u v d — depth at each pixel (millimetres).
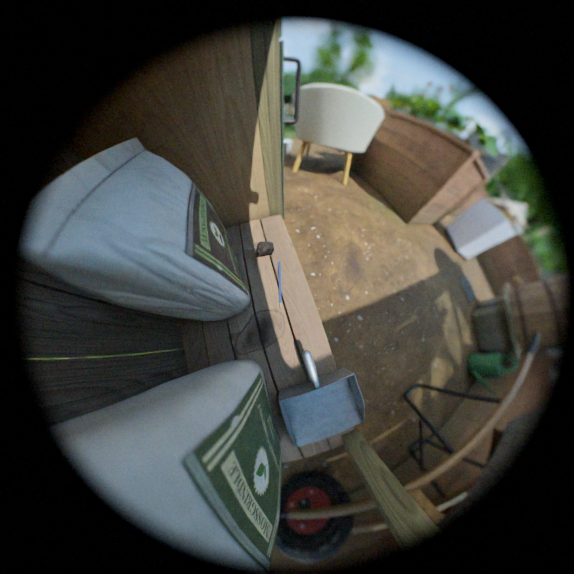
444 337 507
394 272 624
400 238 720
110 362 103
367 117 331
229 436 83
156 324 268
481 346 431
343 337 512
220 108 95
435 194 445
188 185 149
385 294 579
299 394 250
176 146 129
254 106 113
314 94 263
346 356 488
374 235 702
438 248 747
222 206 362
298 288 389
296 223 694
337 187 866
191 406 79
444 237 826
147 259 71
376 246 673
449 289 619
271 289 386
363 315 543
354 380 266
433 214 688
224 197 332
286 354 331
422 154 359
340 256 634
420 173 460
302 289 389
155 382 194
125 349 148
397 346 499
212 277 162
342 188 867
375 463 124
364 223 731
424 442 293
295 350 335
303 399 292
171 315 161
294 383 307
